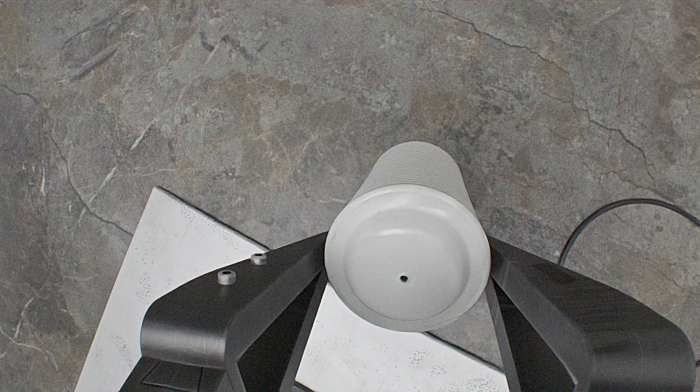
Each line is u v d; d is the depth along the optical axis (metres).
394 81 0.324
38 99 0.386
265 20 0.345
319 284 0.130
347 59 0.331
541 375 0.097
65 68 0.382
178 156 0.353
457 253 0.109
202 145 0.350
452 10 0.318
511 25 0.310
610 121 0.294
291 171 0.335
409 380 0.303
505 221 0.305
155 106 0.360
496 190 0.307
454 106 0.315
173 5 0.362
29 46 0.392
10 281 0.383
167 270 0.341
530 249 0.301
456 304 0.119
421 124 0.319
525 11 0.308
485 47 0.313
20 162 0.387
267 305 0.091
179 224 0.340
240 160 0.343
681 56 0.285
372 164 0.324
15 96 0.392
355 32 0.331
